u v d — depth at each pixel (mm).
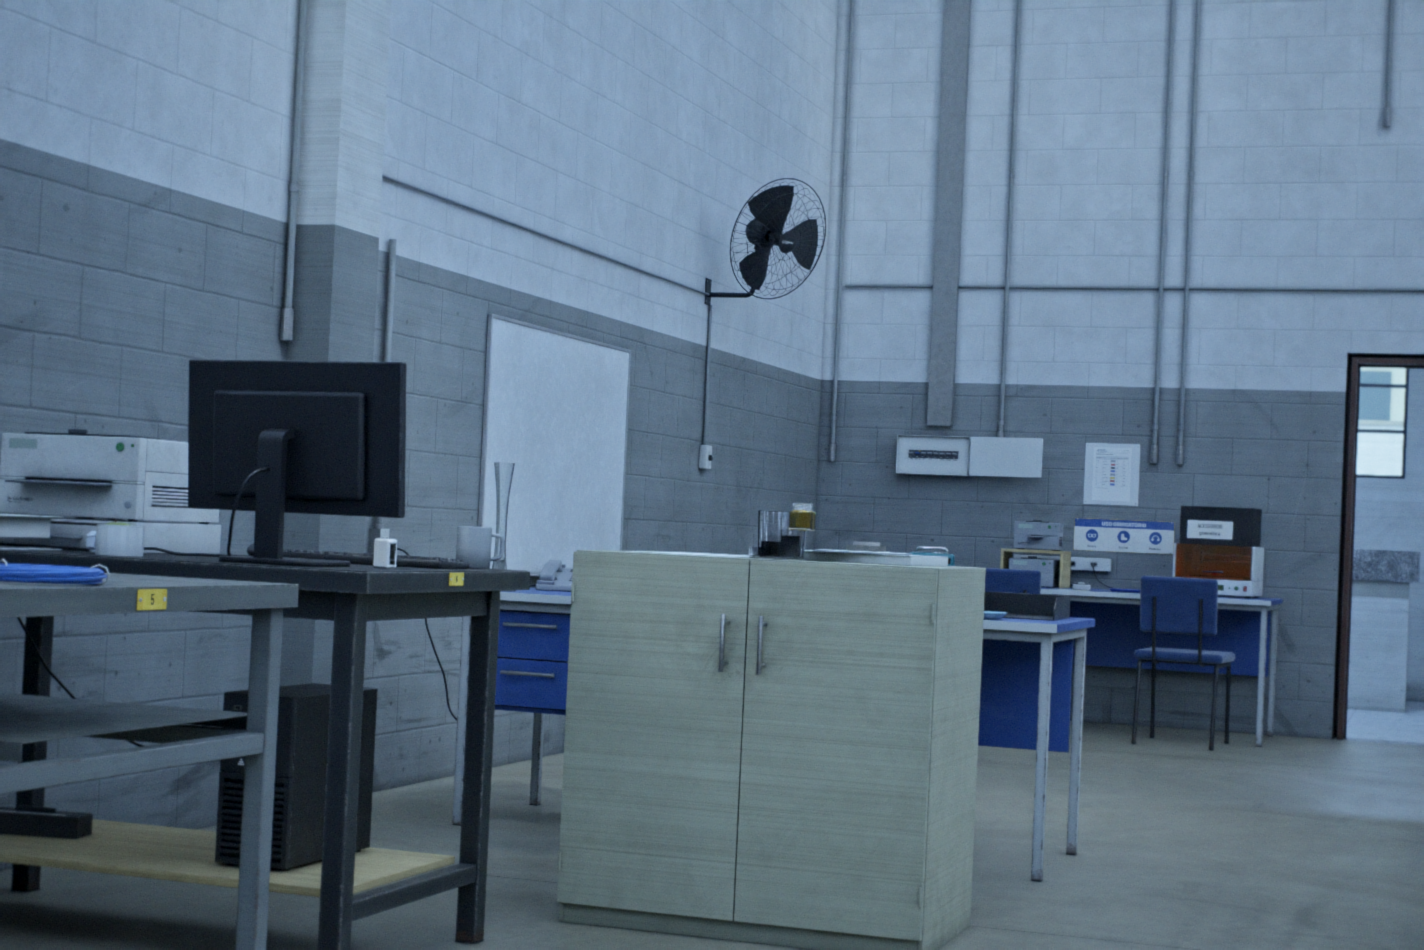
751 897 5128
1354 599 14241
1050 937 5401
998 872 6432
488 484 8401
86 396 5943
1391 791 9225
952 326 12472
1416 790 9314
